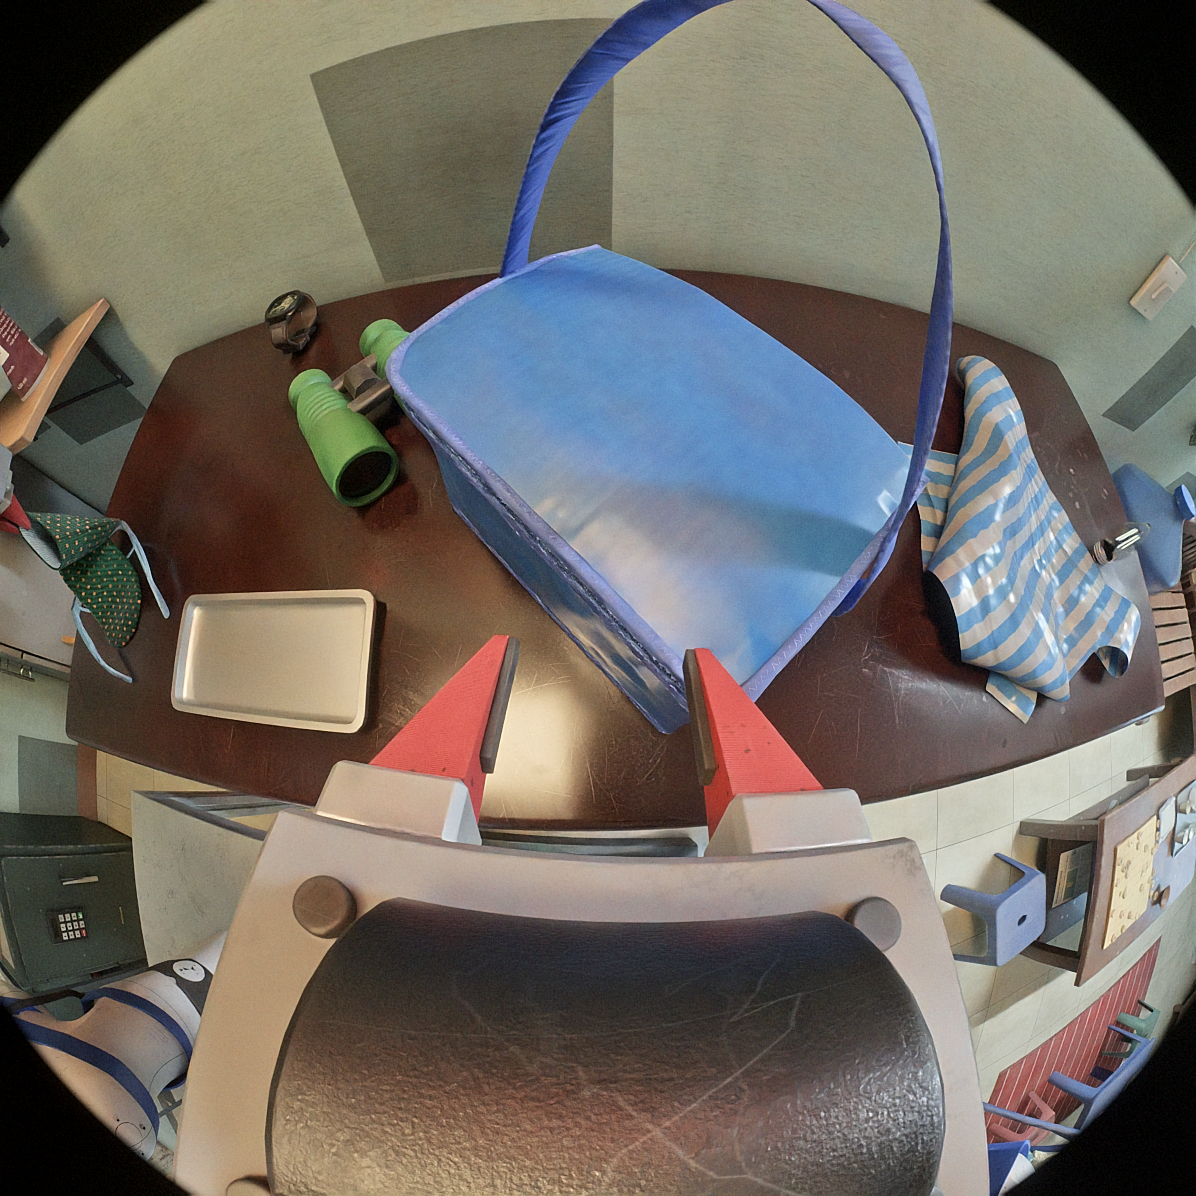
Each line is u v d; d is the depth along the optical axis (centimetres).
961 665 29.8
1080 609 29.4
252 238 31.5
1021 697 28.3
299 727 27.6
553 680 30.0
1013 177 20.7
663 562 16.3
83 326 26.9
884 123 21.6
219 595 30.5
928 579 31.8
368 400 32.0
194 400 39.1
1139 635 29.8
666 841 103.4
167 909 36.8
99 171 13.1
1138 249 17.9
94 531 25.1
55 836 73.0
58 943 49.7
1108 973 81.7
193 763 27.8
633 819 27.5
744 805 6.2
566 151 29.5
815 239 36.9
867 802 27.5
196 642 30.5
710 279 41.6
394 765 6.6
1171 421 40.8
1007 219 25.9
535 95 23.6
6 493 14.6
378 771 6.2
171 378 41.0
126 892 91.8
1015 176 20.4
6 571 45.7
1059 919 88.7
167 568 32.8
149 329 37.1
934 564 28.1
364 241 36.3
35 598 55.2
